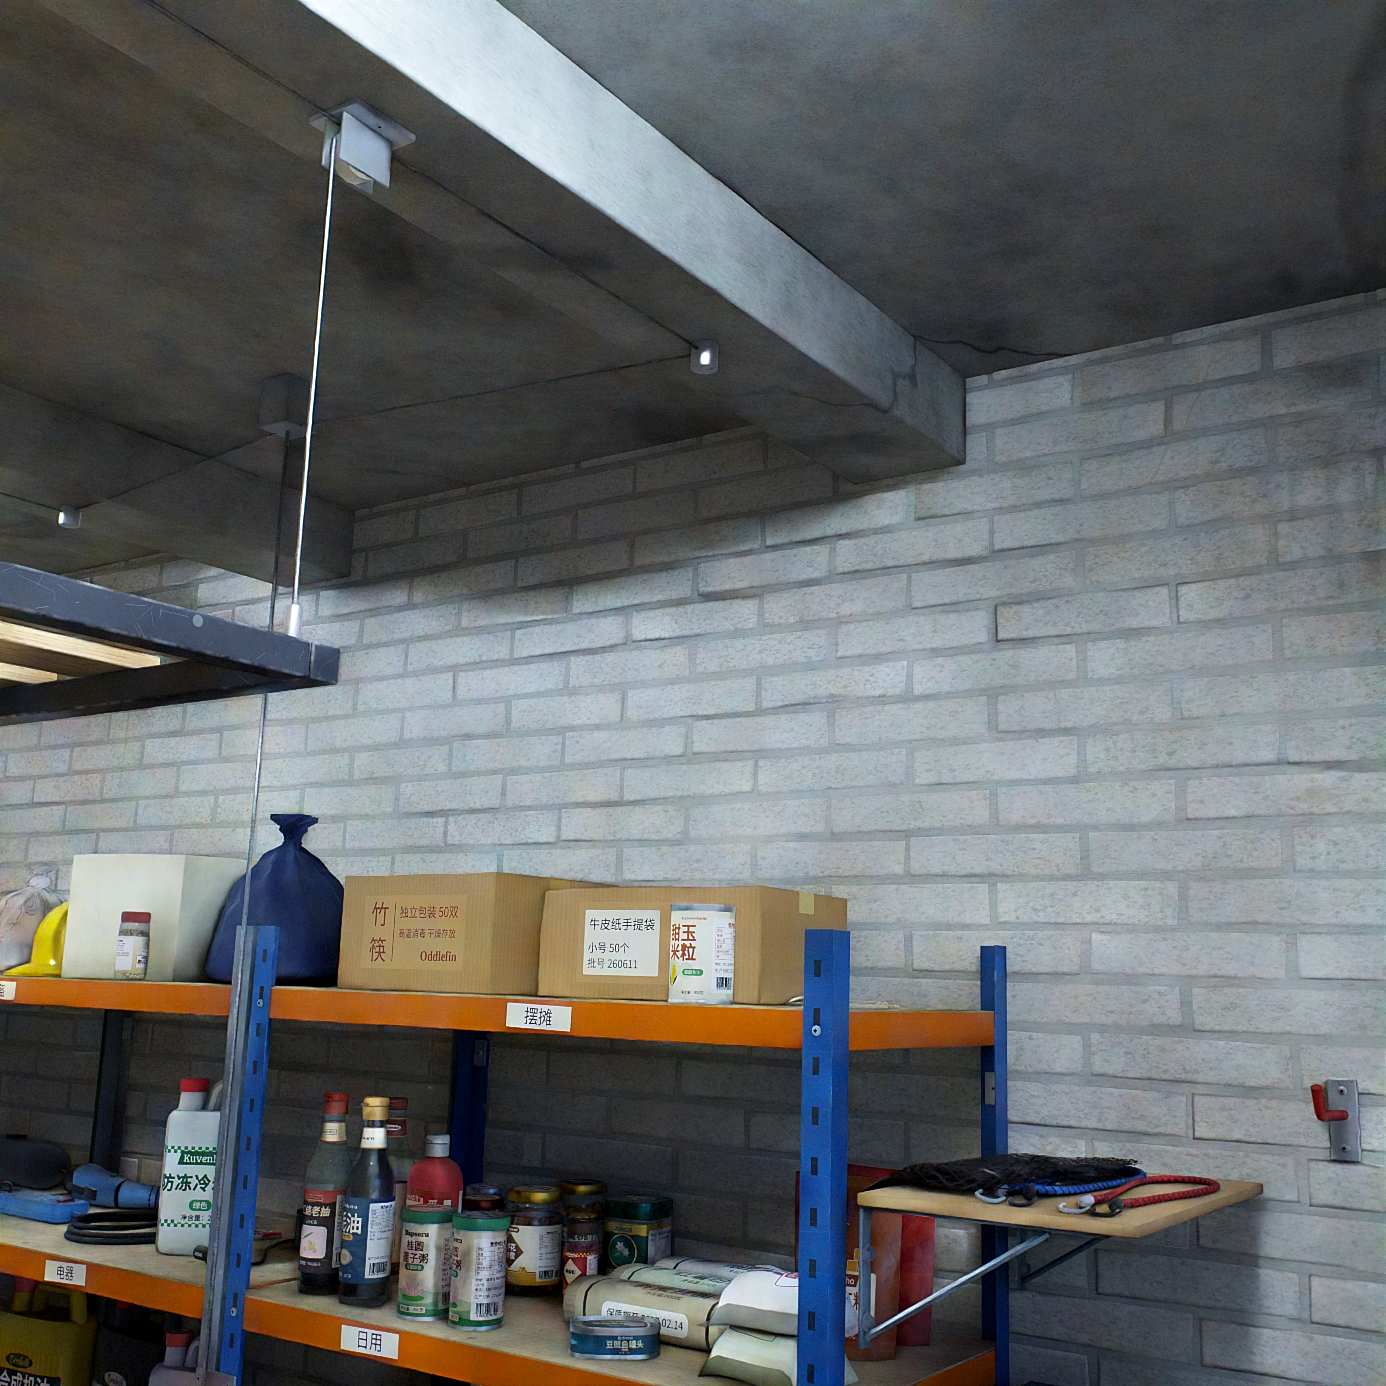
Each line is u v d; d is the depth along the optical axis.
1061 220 1.696
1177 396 1.957
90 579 3.307
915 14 1.346
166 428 2.438
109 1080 2.909
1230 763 1.835
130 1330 2.530
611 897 1.887
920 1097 1.989
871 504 2.193
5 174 1.668
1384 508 1.785
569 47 1.409
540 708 2.489
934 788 2.059
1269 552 1.856
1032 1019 1.922
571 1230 2.008
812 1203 1.539
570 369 2.152
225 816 2.901
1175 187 1.619
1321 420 1.846
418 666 2.670
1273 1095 1.744
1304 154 1.548
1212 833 1.834
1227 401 1.918
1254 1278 1.720
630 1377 1.634
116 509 2.443
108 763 3.146
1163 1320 1.767
